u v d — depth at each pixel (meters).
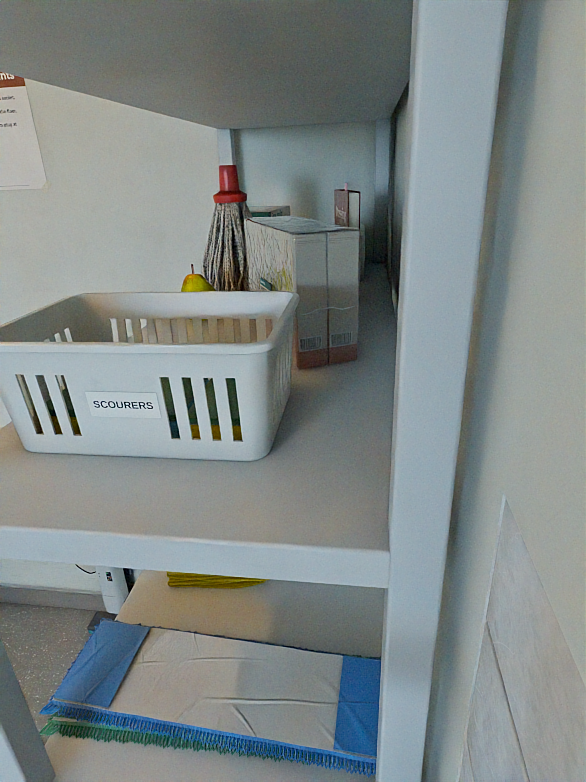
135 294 0.537
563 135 0.171
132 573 1.932
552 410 0.176
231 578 0.780
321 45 0.436
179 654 0.644
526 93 0.212
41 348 0.382
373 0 0.325
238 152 1.251
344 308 0.588
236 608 0.742
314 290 0.569
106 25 0.352
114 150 1.292
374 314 0.819
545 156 0.188
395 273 1.092
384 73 0.579
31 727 0.501
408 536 0.301
